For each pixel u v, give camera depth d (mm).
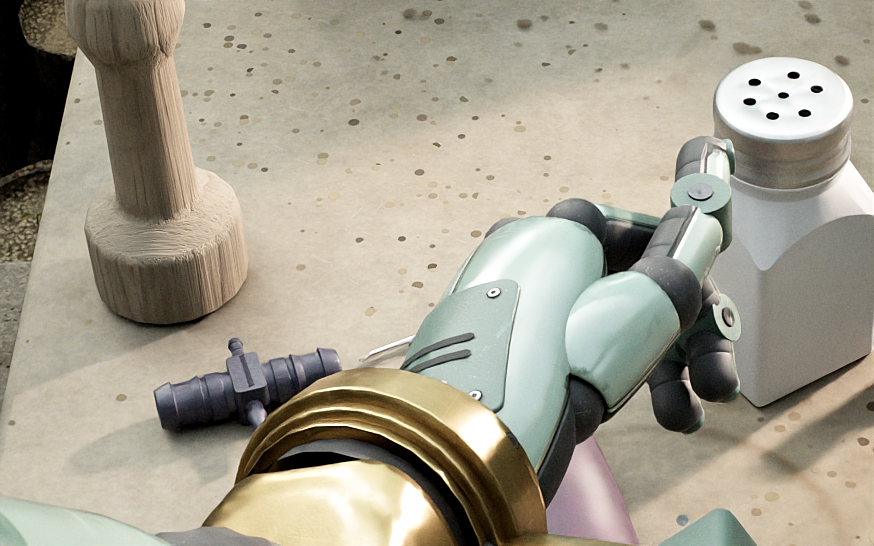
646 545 696
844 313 728
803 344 726
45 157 2077
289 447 488
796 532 696
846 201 702
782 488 710
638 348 530
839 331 732
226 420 745
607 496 661
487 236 568
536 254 539
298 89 867
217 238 765
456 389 492
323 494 463
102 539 389
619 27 883
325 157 838
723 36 876
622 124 841
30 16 1903
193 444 738
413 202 817
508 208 812
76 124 861
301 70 876
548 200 813
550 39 880
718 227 561
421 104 856
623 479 716
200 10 908
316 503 462
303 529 458
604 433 731
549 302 528
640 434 730
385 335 769
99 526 394
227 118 857
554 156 830
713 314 586
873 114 837
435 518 462
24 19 1899
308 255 800
